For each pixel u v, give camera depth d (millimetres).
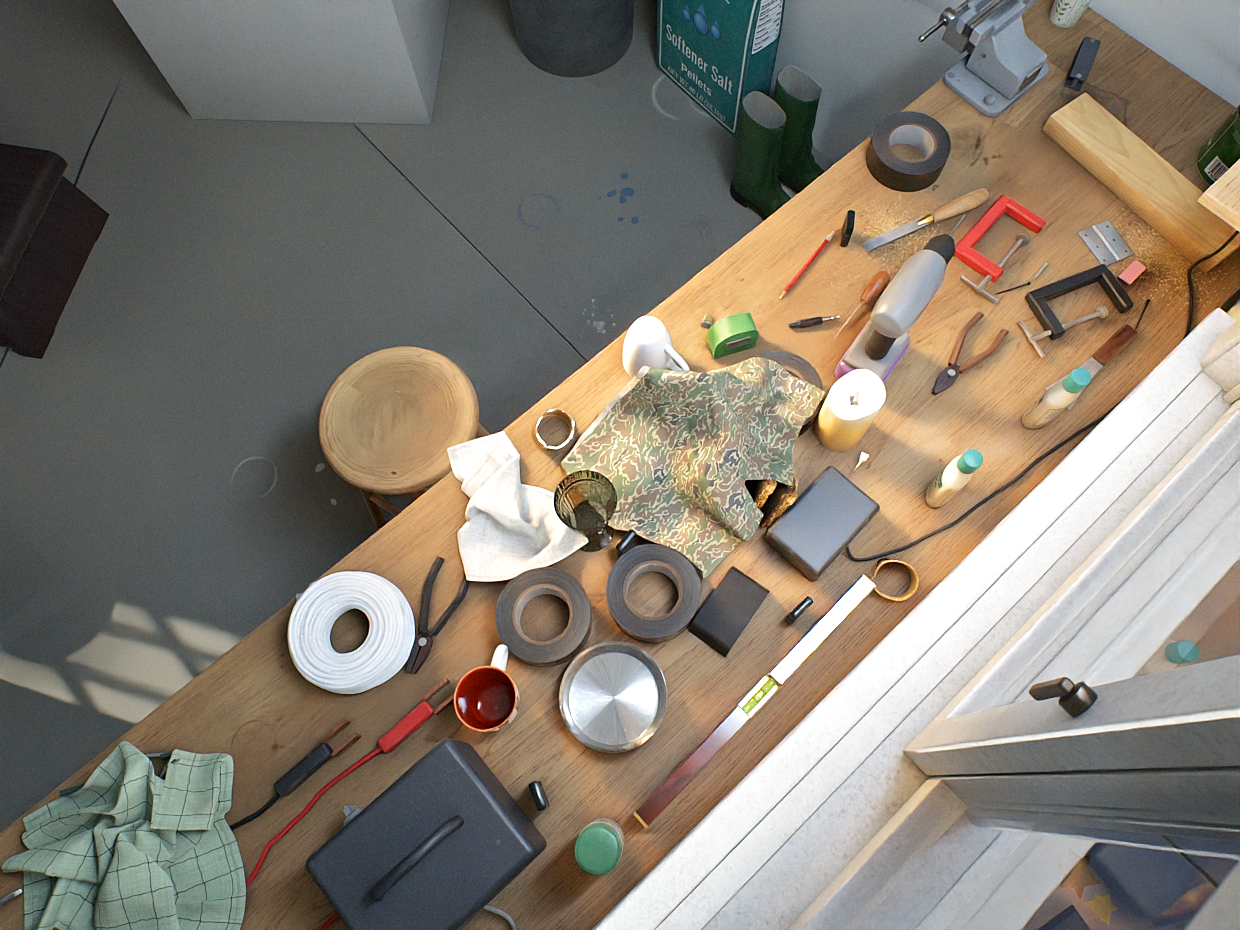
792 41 2468
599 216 2622
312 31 2422
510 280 2548
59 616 2218
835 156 2651
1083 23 1691
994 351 1433
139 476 2349
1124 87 1634
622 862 1181
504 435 1393
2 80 2844
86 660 2178
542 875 1177
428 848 1011
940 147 1532
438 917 1022
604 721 1234
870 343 1349
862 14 2205
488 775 1152
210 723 1253
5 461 2371
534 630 1293
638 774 1220
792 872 883
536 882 1174
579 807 1206
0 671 2172
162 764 1234
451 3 2933
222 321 2514
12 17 2940
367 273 2564
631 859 1182
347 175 2689
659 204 2634
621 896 1166
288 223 2630
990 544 998
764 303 1482
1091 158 1546
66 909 1169
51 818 1180
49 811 1213
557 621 1297
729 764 1223
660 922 868
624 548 1278
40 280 2454
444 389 1745
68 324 2518
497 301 2524
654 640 1258
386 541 1345
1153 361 1433
